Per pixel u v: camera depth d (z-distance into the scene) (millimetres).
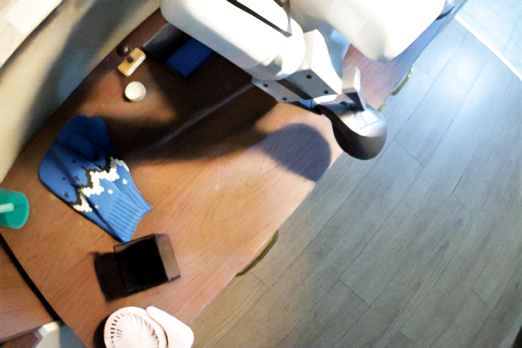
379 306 1200
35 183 575
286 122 568
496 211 1235
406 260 1228
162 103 588
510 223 1218
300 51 307
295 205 541
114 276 533
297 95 374
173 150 569
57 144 559
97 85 605
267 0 241
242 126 570
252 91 582
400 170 1298
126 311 479
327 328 1198
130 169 567
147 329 469
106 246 544
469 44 1399
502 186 1253
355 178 1303
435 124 1327
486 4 1450
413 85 1367
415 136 1322
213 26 242
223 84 588
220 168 559
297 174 550
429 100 1350
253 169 555
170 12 230
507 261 1186
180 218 547
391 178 1294
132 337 467
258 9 247
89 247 545
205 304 518
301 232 1276
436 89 1358
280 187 547
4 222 552
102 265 538
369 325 1188
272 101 576
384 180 1295
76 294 530
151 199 555
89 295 529
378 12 267
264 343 1200
